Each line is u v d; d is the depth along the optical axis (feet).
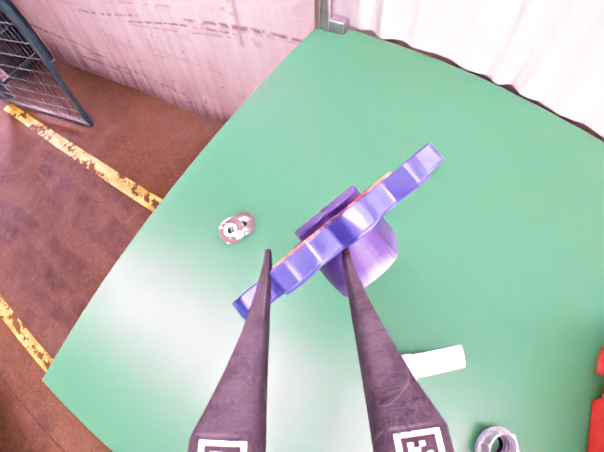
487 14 1.979
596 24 1.638
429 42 2.478
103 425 1.538
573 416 1.405
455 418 1.483
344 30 2.649
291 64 2.545
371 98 2.349
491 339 1.631
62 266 4.939
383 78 2.433
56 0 5.018
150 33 4.621
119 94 6.513
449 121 2.235
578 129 2.185
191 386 1.628
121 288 1.866
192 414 1.568
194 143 5.760
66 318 4.572
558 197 1.949
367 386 0.454
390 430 0.376
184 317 1.782
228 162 2.180
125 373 1.661
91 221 5.251
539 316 1.653
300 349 1.686
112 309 1.815
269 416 1.554
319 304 1.776
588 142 2.130
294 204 2.026
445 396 1.535
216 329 1.748
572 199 1.937
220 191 2.093
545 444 1.366
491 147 2.132
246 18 3.528
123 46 5.314
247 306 0.713
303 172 2.115
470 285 1.762
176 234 1.989
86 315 1.804
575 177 2.006
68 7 5.027
